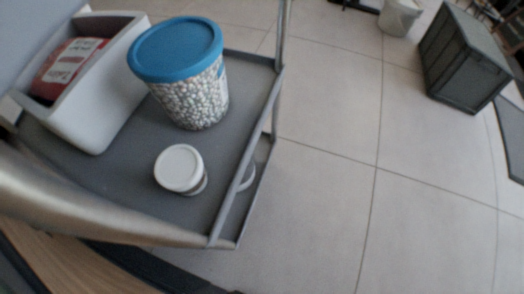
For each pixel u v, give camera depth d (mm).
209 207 350
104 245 481
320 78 1164
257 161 770
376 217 826
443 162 937
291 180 897
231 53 508
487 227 780
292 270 741
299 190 877
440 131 1020
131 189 361
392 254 759
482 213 814
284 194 870
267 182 892
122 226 113
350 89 1131
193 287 485
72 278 225
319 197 864
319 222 819
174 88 294
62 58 352
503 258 696
